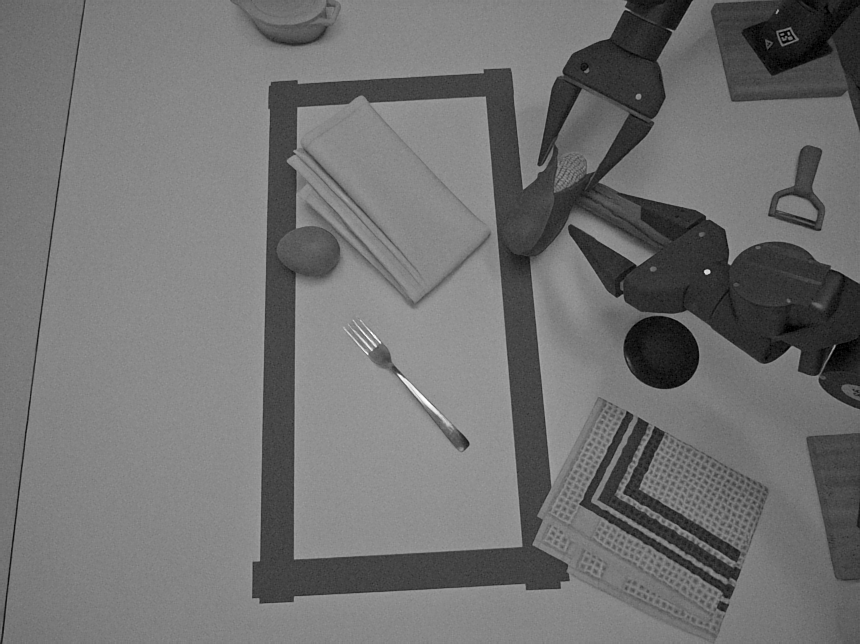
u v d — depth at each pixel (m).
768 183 0.729
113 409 0.676
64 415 0.676
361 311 0.699
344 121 0.689
